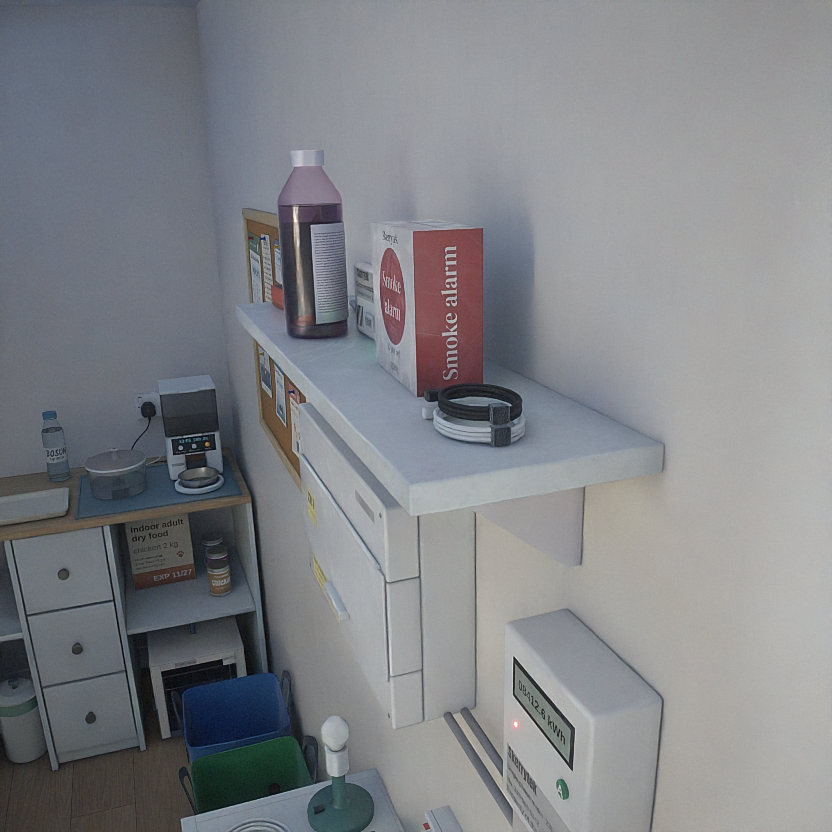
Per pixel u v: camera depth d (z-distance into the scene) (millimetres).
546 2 560
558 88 560
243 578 2816
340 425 578
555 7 549
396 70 864
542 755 588
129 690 2781
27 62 2403
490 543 782
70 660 2454
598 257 541
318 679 1858
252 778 2092
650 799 552
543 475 469
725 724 472
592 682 547
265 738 2112
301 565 1876
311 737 1992
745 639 447
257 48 1608
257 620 2642
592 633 606
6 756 2599
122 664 2517
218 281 2786
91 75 2474
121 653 2506
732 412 435
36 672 2426
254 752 2074
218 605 2641
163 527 2726
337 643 1582
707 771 494
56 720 2491
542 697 574
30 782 2483
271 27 1455
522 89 609
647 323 498
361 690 1427
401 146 879
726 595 458
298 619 2030
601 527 581
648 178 478
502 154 654
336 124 1118
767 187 390
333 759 1243
